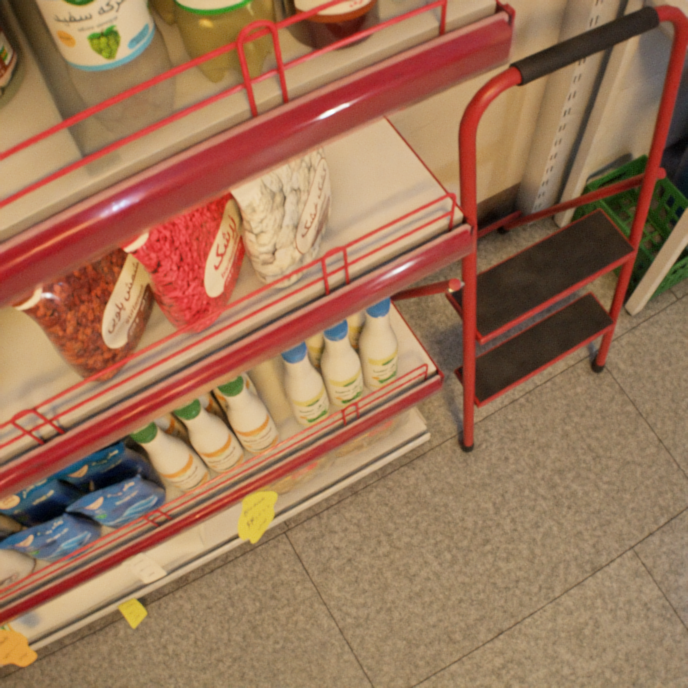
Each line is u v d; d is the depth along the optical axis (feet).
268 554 4.951
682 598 4.622
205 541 4.384
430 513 5.007
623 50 4.063
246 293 2.437
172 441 3.134
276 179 2.033
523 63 2.625
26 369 2.365
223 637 4.721
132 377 2.240
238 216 2.355
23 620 4.050
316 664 4.615
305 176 2.197
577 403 5.277
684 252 5.658
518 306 3.982
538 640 4.588
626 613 4.615
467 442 5.028
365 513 5.035
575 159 5.155
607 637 4.558
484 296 4.020
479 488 5.060
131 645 4.719
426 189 2.574
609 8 3.925
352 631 4.696
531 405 5.294
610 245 4.110
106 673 4.641
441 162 4.824
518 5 3.825
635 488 4.978
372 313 3.053
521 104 4.714
